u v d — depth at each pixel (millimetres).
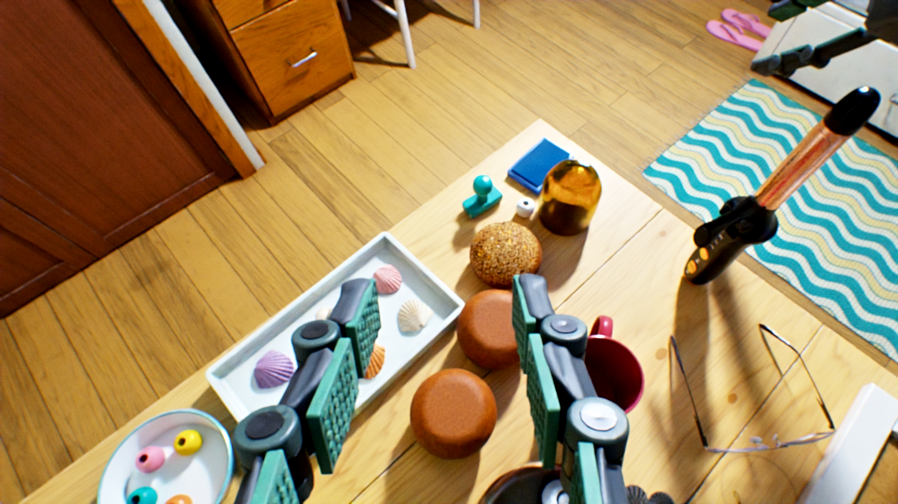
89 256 1444
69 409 1264
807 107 1764
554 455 128
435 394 465
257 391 524
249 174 1626
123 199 1406
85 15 1055
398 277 584
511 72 1872
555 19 2028
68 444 1222
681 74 1856
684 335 556
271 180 1627
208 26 1469
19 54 1021
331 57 1697
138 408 1263
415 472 489
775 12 542
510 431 507
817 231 1501
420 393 470
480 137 1711
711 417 511
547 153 673
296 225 1537
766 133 1700
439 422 452
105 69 1151
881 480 476
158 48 1169
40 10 997
